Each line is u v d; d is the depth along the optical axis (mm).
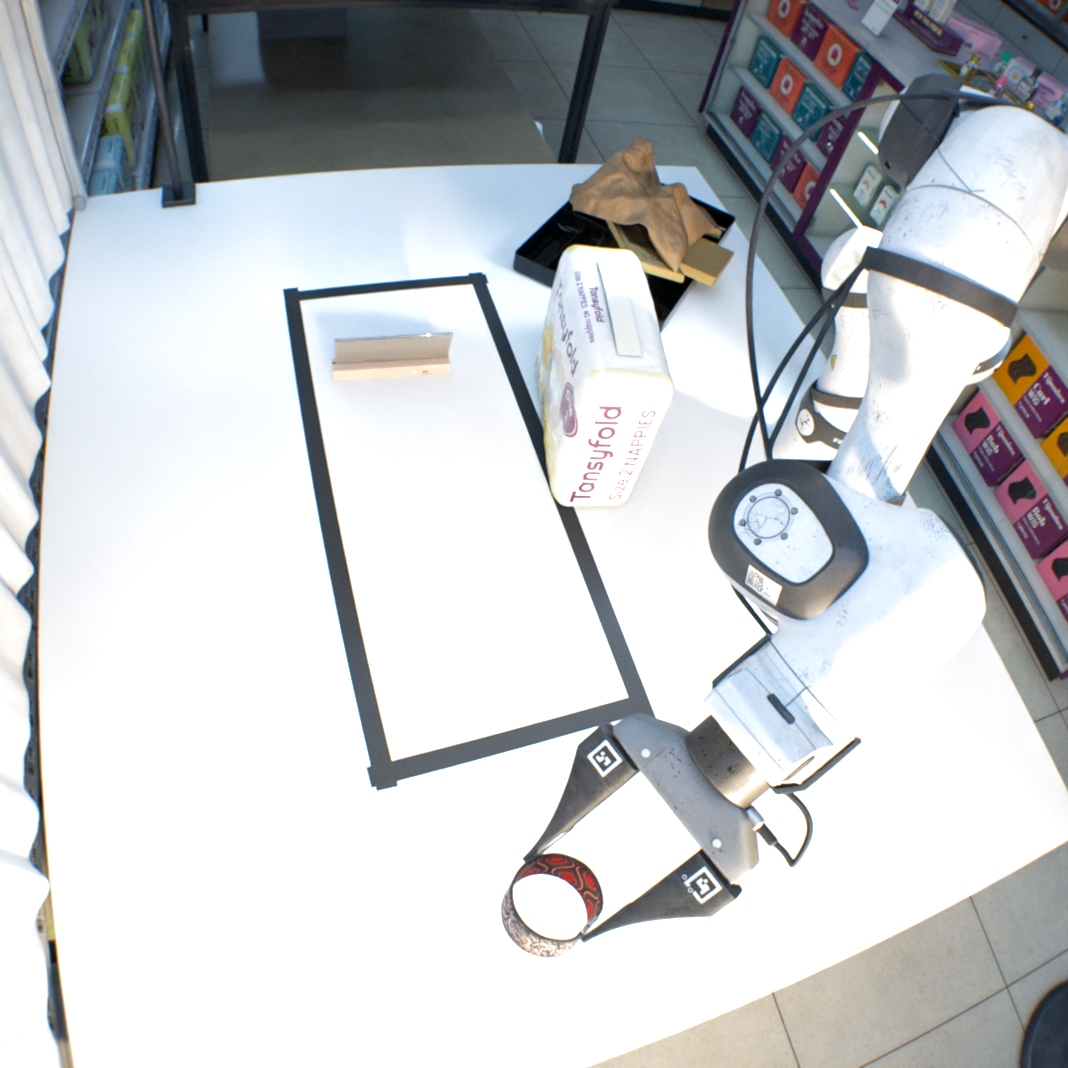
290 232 1222
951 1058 1541
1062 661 2053
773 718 426
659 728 506
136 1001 639
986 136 464
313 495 972
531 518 1024
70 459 919
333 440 1022
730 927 804
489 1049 693
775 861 853
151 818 732
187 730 787
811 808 896
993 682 1049
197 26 3147
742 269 1418
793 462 492
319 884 740
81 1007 622
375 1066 662
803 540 460
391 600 921
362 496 986
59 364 990
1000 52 2574
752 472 497
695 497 1101
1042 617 2122
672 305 1311
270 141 2343
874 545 456
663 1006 747
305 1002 678
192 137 2001
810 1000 1563
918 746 969
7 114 849
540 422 1112
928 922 1706
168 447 961
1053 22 3650
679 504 1088
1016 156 453
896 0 2146
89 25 1843
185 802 749
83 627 815
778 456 1140
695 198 1451
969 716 1010
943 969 1651
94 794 728
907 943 1670
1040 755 1002
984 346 501
